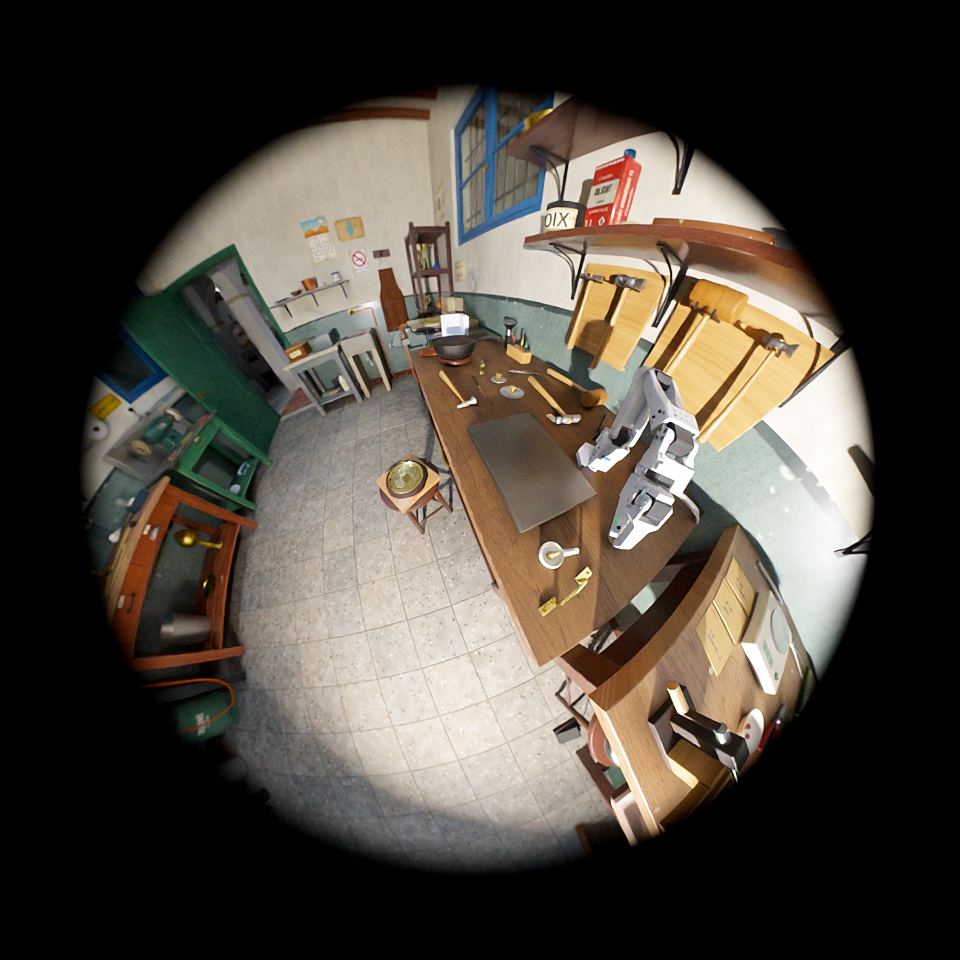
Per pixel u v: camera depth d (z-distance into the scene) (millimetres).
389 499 732
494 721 543
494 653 755
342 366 1594
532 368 692
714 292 118
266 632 659
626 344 375
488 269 763
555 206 205
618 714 104
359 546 1071
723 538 239
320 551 1027
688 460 136
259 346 1706
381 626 812
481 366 631
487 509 331
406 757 402
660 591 474
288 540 1046
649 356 332
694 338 199
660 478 154
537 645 205
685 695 89
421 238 1023
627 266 255
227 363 1042
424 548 1085
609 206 142
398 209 786
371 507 1237
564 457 378
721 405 217
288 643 659
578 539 295
